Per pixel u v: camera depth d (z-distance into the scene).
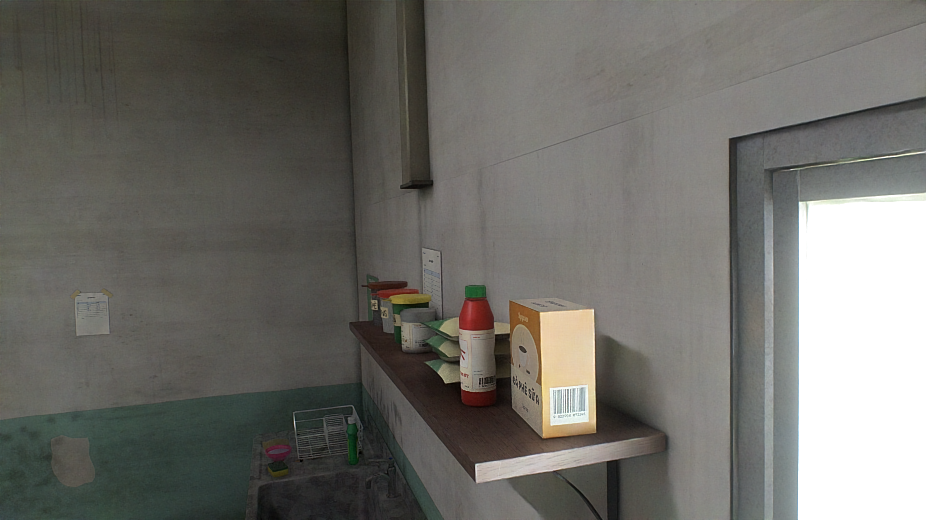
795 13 0.502
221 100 3.068
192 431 3.090
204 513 3.124
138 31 2.937
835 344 0.509
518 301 0.791
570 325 0.692
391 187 2.244
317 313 3.261
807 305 0.534
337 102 3.245
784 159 0.532
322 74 3.215
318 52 3.204
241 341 3.147
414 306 1.305
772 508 0.576
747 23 0.553
